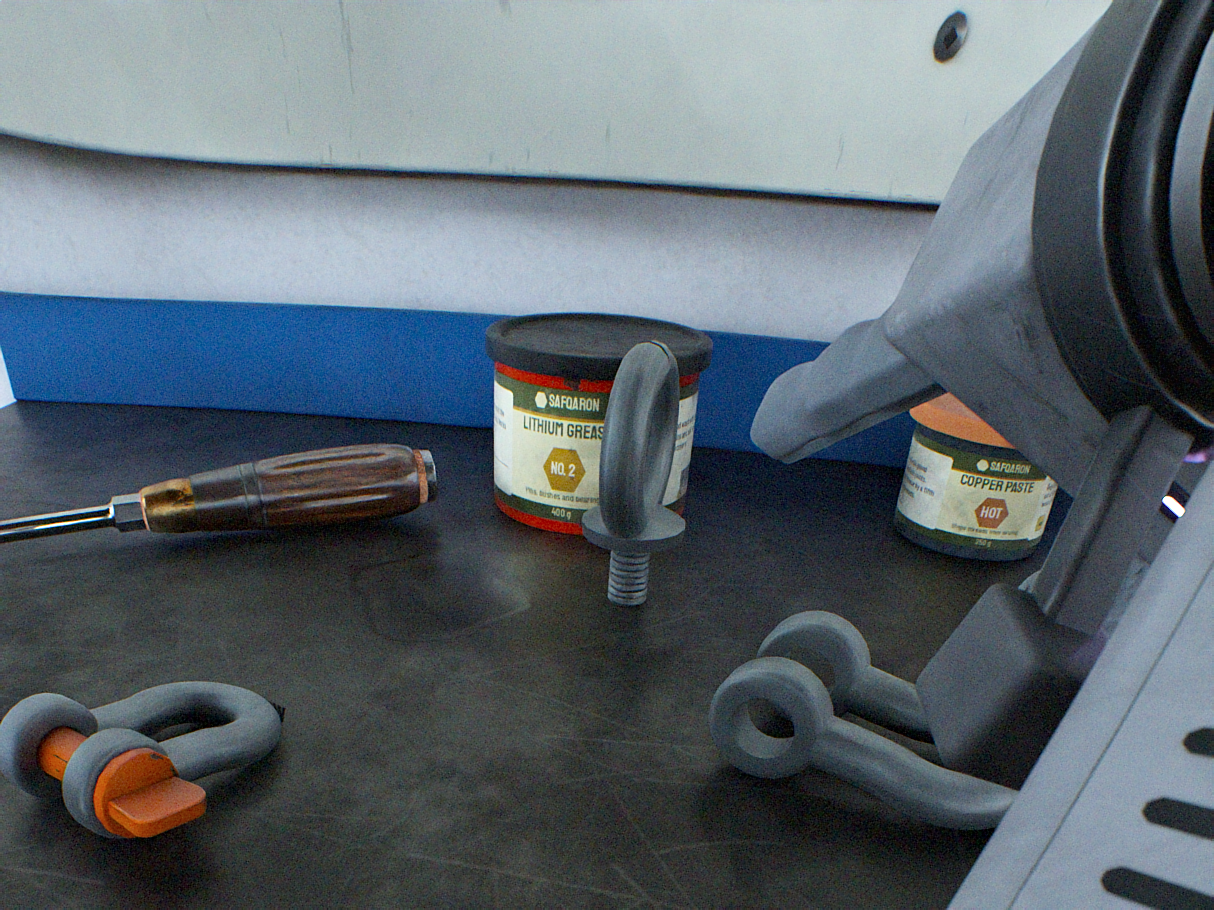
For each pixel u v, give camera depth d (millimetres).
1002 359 175
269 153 477
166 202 537
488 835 281
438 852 274
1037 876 95
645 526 369
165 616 379
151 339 575
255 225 537
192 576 407
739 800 299
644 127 446
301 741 315
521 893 262
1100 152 138
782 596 413
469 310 550
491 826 284
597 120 447
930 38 415
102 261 561
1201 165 131
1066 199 143
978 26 412
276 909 254
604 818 289
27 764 271
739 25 420
